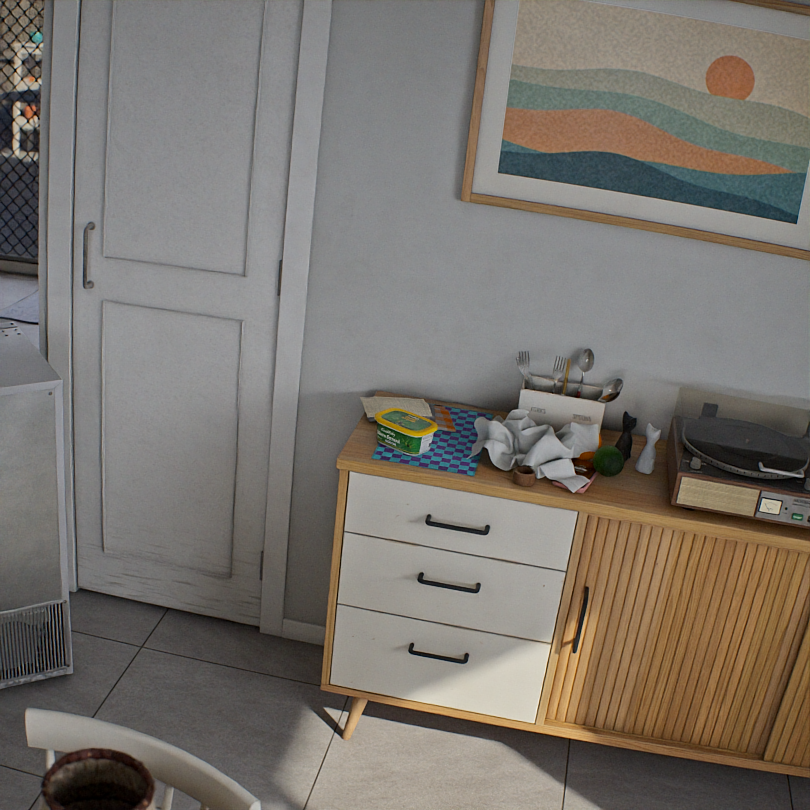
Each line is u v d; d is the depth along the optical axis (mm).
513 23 2430
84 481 3160
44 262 2902
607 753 2889
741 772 2854
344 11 2499
